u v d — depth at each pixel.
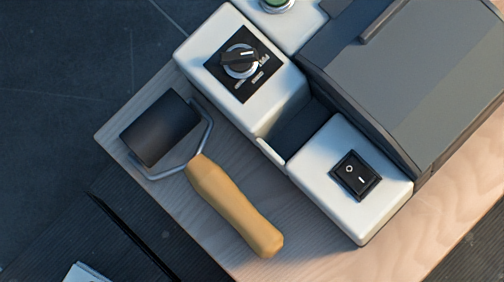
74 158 1.999
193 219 1.028
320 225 1.025
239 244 1.023
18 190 1.989
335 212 0.957
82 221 1.190
